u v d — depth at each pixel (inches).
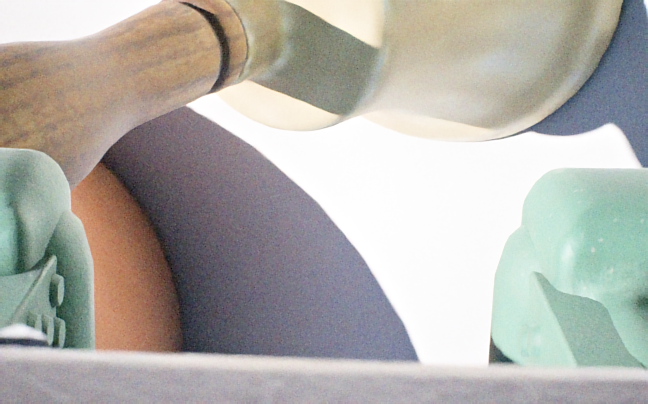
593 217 5.73
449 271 13.77
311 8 10.67
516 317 5.98
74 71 9.07
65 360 2.04
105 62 9.40
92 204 14.16
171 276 15.17
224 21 10.24
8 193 5.73
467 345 13.94
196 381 1.99
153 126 14.92
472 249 13.57
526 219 6.05
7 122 8.50
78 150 8.95
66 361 2.04
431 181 13.55
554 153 12.85
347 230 14.18
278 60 10.77
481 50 11.71
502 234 13.37
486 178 13.26
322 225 14.30
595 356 5.26
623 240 5.71
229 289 15.13
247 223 14.74
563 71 12.19
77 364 2.03
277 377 2.01
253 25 10.45
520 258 5.96
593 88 12.48
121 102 9.41
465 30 11.44
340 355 14.72
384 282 14.17
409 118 12.76
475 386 2.01
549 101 12.42
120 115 9.41
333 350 14.74
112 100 9.30
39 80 8.80
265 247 14.73
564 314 5.56
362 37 10.73
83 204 13.98
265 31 10.53
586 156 12.71
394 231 13.92
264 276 14.86
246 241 14.82
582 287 5.71
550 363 5.54
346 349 14.65
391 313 14.25
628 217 5.74
